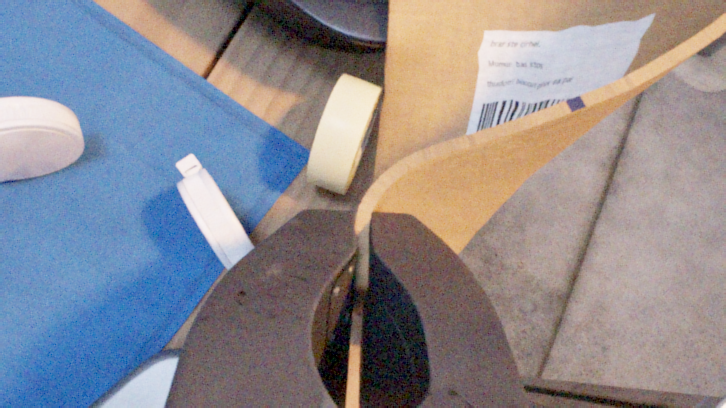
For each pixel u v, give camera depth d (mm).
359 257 143
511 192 191
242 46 290
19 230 253
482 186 171
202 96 279
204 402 87
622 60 177
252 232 262
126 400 220
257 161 272
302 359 95
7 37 280
